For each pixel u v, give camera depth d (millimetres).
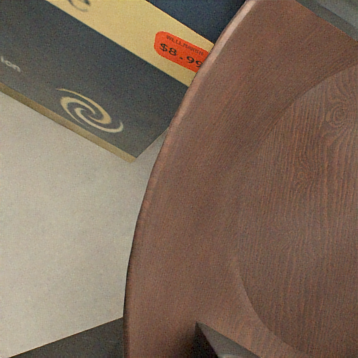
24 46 192
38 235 240
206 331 114
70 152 253
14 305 230
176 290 116
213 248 134
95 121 231
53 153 250
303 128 142
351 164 149
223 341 108
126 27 152
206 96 91
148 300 98
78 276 243
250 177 141
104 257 249
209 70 81
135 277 86
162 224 99
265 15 92
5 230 236
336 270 156
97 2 147
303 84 136
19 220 239
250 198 142
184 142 92
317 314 158
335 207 151
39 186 245
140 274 88
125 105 202
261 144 139
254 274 149
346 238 154
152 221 89
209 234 130
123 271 251
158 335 106
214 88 93
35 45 188
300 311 156
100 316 242
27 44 190
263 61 111
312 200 148
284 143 141
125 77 181
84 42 171
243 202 142
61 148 252
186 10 141
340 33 127
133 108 201
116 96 198
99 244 249
